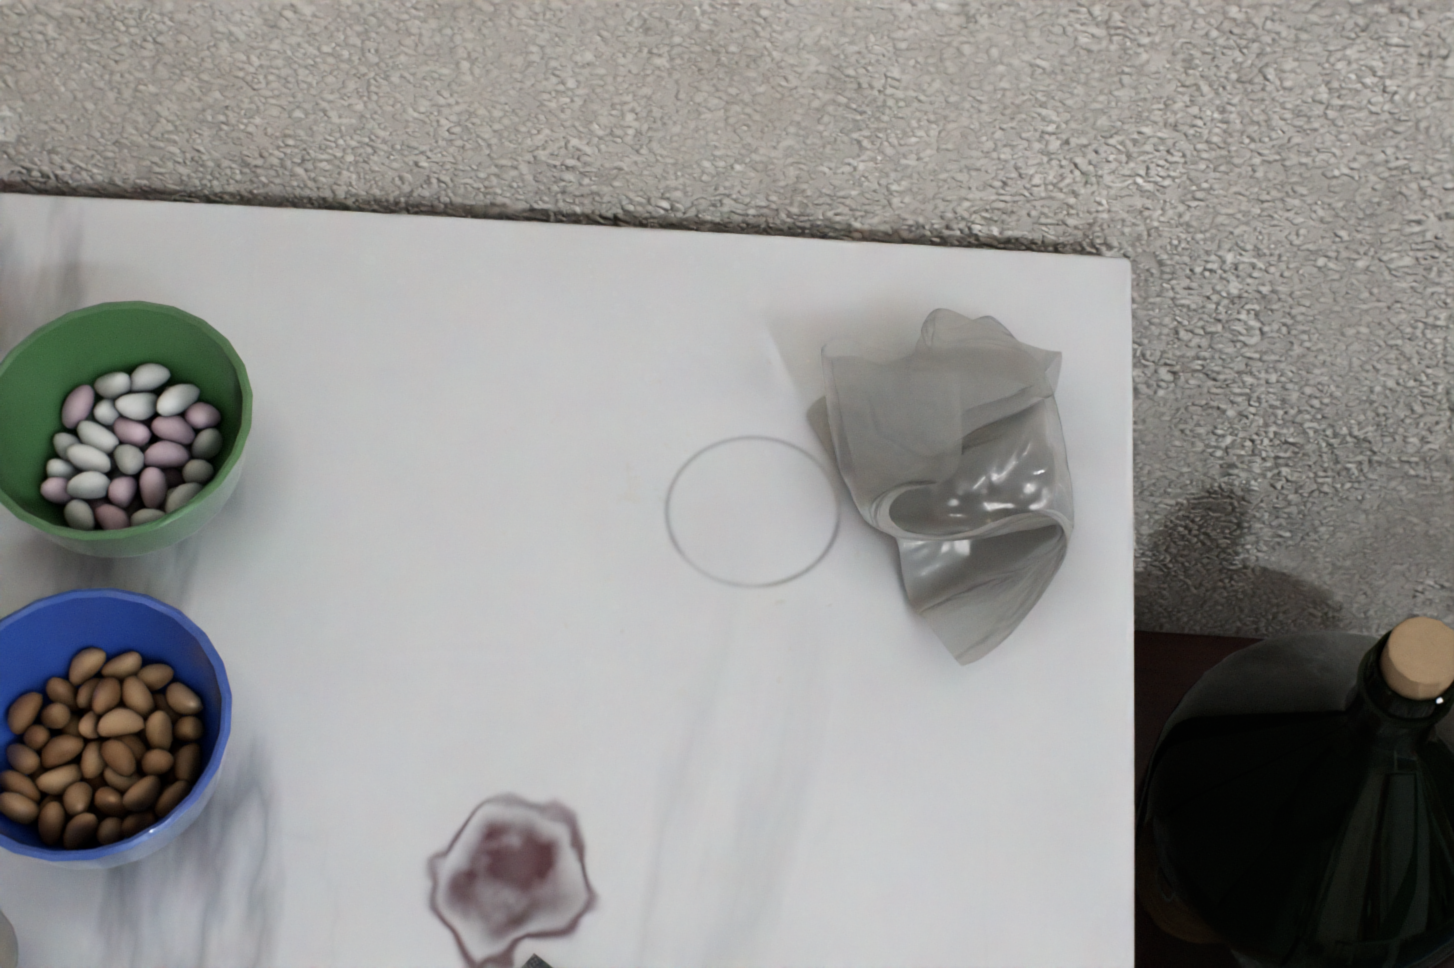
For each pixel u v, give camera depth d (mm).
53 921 939
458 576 1013
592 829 958
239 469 992
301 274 1087
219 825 959
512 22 1018
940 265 1088
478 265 1089
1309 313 1161
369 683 989
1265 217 1097
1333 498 1314
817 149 1079
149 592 1009
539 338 1070
